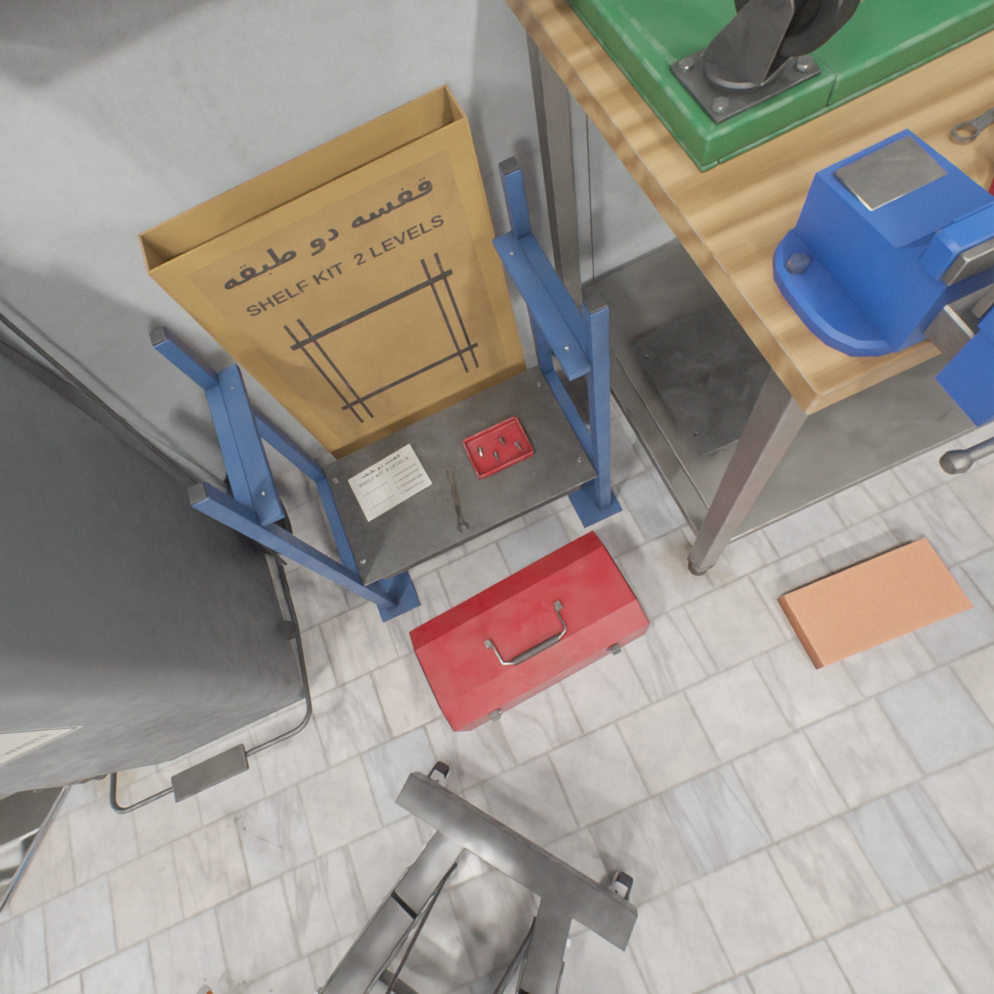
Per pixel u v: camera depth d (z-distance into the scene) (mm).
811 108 581
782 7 490
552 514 1458
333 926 1257
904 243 443
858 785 1175
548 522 1453
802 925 1122
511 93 962
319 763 1367
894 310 471
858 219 465
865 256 475
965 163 552
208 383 968
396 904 1116
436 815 1152
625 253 1401
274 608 1411
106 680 791
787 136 596
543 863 1095
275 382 1150
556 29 701
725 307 1280
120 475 1012
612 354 1319
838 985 1087
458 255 1058
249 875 1317
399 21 814
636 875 1191
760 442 728
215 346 1163
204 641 1046
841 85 571
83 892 1369
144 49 735
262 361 1091
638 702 1291
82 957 1326
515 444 1274
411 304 1115
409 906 1111
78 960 1325
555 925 1062
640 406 1269
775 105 562
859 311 507
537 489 1247
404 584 1461
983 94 572
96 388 1137
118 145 810
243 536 1416
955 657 1215
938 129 568
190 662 976
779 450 751
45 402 900
